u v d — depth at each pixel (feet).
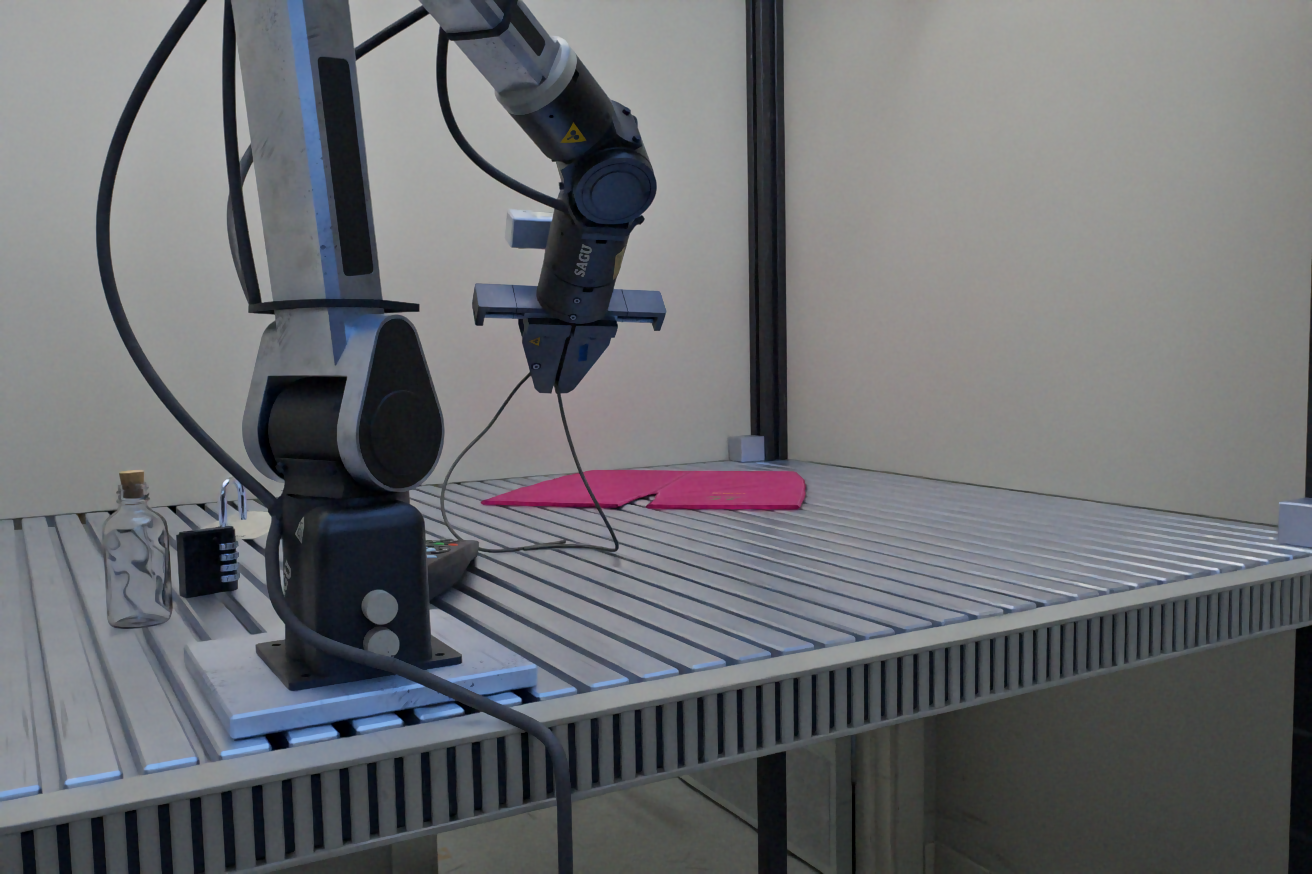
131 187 4.216
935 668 2.285
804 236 5.403
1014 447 4.360
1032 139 4.198
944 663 2.292
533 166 4.997
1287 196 3.387
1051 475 4.214
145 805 1.563
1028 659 2.412
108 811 1.540
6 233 4.027
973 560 3.046
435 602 2.723
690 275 5.426
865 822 7.075
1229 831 5.305
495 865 7.594
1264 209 3.451
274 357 2.045
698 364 5.480
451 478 4.902
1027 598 2.618
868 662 2.189
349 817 1.719
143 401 4.283
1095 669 2.520
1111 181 3.915
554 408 5.121
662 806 8.505
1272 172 3.423
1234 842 5.285
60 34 4.070
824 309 5.305
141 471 2.485
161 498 4.335
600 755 1.918
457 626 2.276
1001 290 4.370
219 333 4.400
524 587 2.812
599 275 2.805
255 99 1.929
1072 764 6.115
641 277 5.297
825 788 7.246
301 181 1.907
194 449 4.382
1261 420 3.499
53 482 4.151
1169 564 2.945
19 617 2.588
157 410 4.309
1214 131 3.576
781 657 2.196
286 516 1.996
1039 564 2.983
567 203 2.675
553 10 4.996
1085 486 4.085
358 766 1.711
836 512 3.907
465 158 4.842
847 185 5.112
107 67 4.151
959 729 6.875
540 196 2.658
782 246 5.519
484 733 1.805
